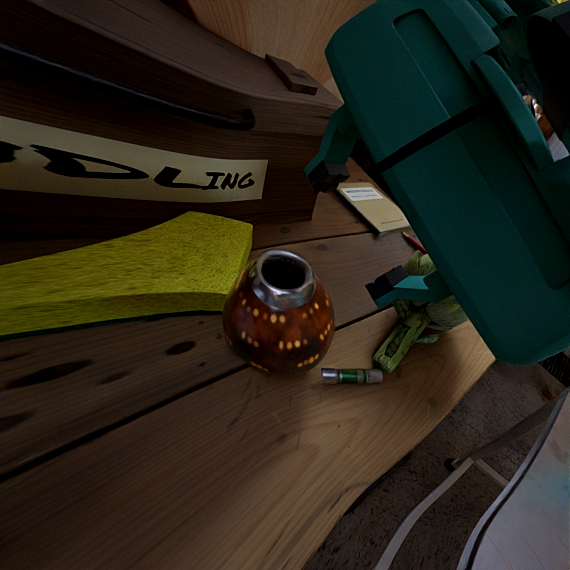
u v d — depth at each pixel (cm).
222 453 9.8
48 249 13.2
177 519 8.8
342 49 9.4
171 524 8.8
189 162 14.0
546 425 43.9
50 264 11.0
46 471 9.1
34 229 13.2
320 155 11.3
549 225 10.2
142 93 9.6
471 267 10.5
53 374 10.3
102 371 10.5
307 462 10.9
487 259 10.4
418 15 9.1
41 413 9.7
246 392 11.7
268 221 24.6
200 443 9.8
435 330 29.2
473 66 9.1
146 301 11.3
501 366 137.3
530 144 8.7
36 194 12.6
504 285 10.5
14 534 8.5
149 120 12.4
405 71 9.4
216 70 13.5
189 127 13.2
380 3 8.8
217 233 15.7
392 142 10.0
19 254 12.8
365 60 9.4
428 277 11.7
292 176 24.4
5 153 11.8
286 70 21.2
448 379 24.6
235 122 11.9
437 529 52.5
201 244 14.1
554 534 22.1
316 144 24.7
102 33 10.3
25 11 9.8
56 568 8.3
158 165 13.3
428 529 51.5
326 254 28.2
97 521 8.7
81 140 12.0
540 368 152.6
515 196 10.1
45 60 8.8
